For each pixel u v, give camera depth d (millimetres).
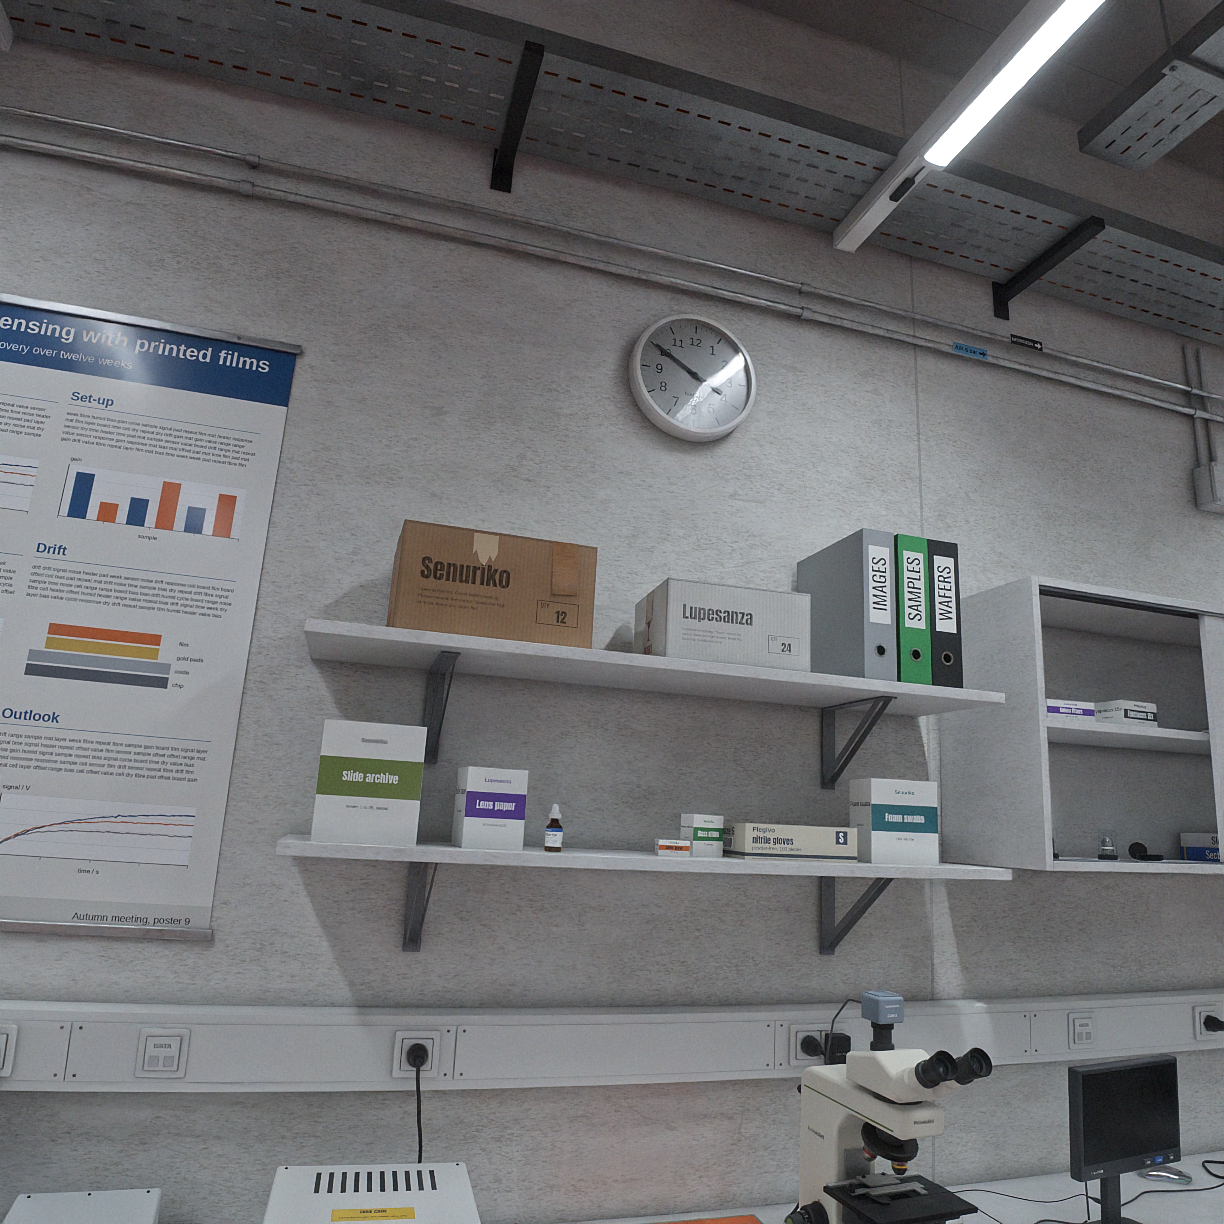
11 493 1610
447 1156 1598
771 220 2281
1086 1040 1957
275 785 1647
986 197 2096
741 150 2000
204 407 1750
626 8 2293
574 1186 1651
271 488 1756
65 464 1649
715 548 2028
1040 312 2508
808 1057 1752
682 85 1844
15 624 1567
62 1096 1439
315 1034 1512
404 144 2011
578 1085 1625
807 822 1954
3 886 1477
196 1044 1454
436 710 1756
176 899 1554
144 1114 1470
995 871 1720
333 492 1795
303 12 1682
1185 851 2191
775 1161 1774
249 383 1787
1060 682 2215
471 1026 1590
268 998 1567
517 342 1989
